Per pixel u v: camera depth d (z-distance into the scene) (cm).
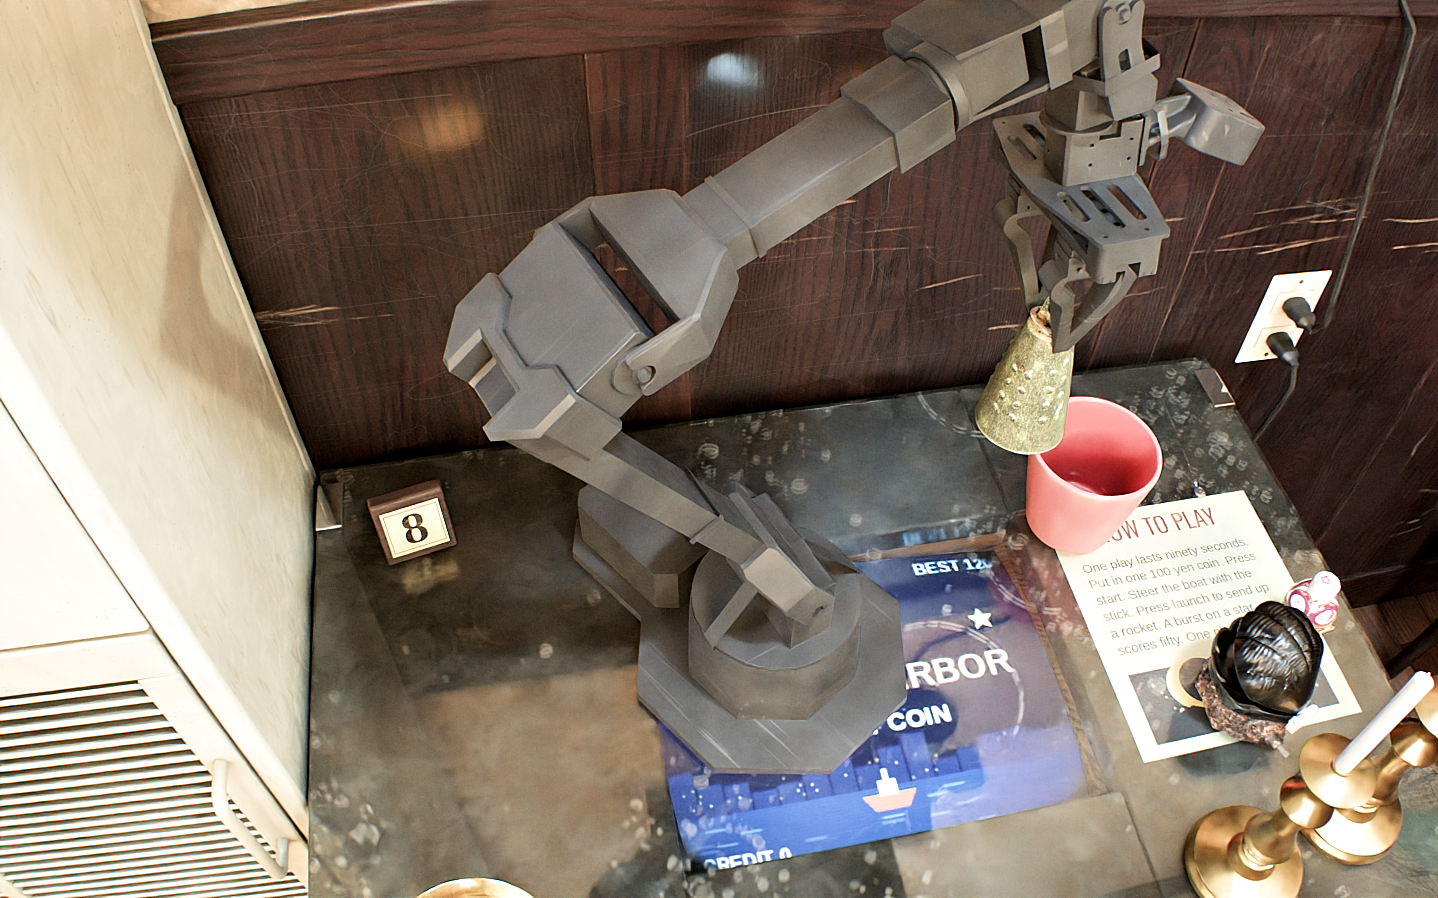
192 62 68.4
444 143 78.6
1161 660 89.0
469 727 84.4
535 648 88.9
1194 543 96.4
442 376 95.7
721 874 77.8
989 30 52.9
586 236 55.7
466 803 80.6
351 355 91.9
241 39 68.0
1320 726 85.2
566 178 82.9
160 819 81.1
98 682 64.7
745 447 102.3
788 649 79.1
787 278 94.8
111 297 57.1
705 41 75.1
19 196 47.1
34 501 52.2
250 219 79.9
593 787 81.7
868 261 95.0
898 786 86.0
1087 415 93.8
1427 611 166.9
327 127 75.6
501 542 95.2
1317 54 85.9
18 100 47.5
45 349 48.5
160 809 79.9
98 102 57.3
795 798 85.3
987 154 88.4
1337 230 102.3
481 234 85.3
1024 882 77.6
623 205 53.5
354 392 95.1
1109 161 61.0
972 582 98.4
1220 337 111.3
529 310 52.2
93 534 54.9
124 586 59.0
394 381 95.1
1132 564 94.9
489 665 87.8
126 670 64.3
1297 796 68.1
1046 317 69.4
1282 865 75.9
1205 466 102.0
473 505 97.6
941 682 91.6
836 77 80.5
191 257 71.5
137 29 64.7
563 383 49.3
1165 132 60.3
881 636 88.4
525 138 79.6
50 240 50.1
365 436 99.4
